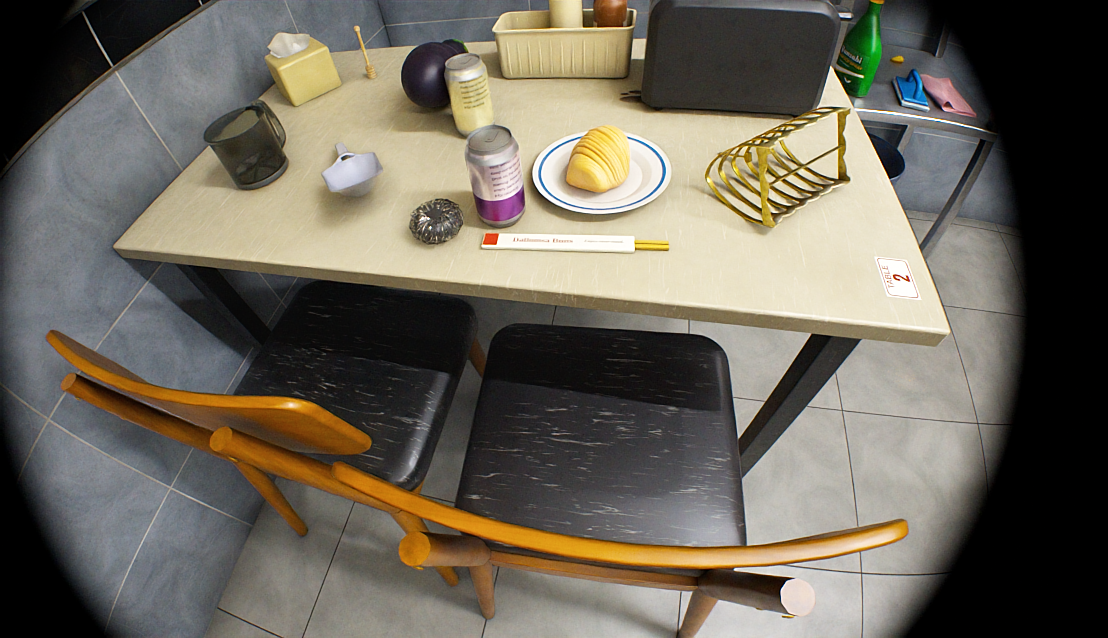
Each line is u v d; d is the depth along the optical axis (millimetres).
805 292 473
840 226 524
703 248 531
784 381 666
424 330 868
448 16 1393
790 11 556
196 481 935
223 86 902
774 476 1030
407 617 951
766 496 1005
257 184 736
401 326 881
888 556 871
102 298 711
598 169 571
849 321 445
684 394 717
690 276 508
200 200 754
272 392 823
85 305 682
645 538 597
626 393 732
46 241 606
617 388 739
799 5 552
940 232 1071
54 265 623
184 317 883
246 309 926
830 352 548
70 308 656
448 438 1208
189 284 887
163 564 848
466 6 1356
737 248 524
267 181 741
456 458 1170
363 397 792
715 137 665
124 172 723
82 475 682
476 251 579
